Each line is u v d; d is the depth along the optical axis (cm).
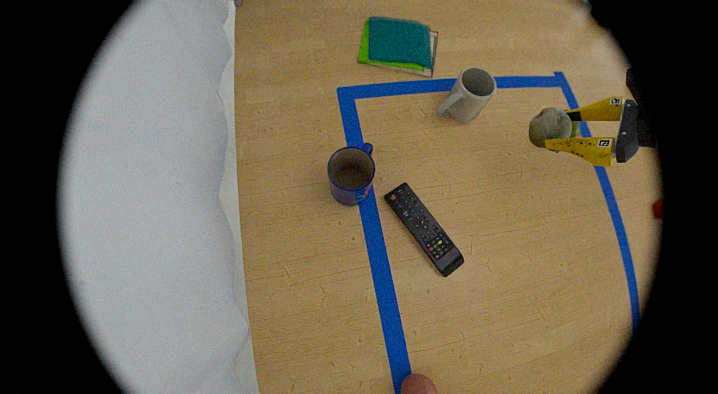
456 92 51.6
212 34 51.6
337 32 63.9
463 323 47.9
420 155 56.2
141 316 23.0
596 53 69.4
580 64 67.1
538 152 58.2
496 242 52.2
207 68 52.3
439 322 47.8
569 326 48.5
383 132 57.1
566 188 56.3
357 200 49.1
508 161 57.1
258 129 55.8
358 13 66.0
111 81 23.8
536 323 48.4
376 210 52.6
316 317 46.9
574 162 58.2
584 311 49.4
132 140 27.7
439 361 46.0
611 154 33.2
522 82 63.2
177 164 37.5
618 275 51.7
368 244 50.7
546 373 45.9
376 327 47.0
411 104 59.4
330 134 56.3
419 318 47.8
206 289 38.1
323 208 52.1
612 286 51.0
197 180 43.4
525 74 64.1
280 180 53.1
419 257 50.7
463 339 47.2
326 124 56.9
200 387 31.7
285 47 61.8
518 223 53.5
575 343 47.6
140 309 23.4
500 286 50.0
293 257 49.4
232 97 113.7
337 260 49.7
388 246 50.9
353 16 65.6
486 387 45.0
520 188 55.6
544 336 47.8
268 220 50.9
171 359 24.2
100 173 20.2
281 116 56.8
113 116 24.5
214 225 42.7
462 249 51.5
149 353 21.5
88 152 19.2
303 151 55.0
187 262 33.6
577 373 46.0
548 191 55.8
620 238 54.0
